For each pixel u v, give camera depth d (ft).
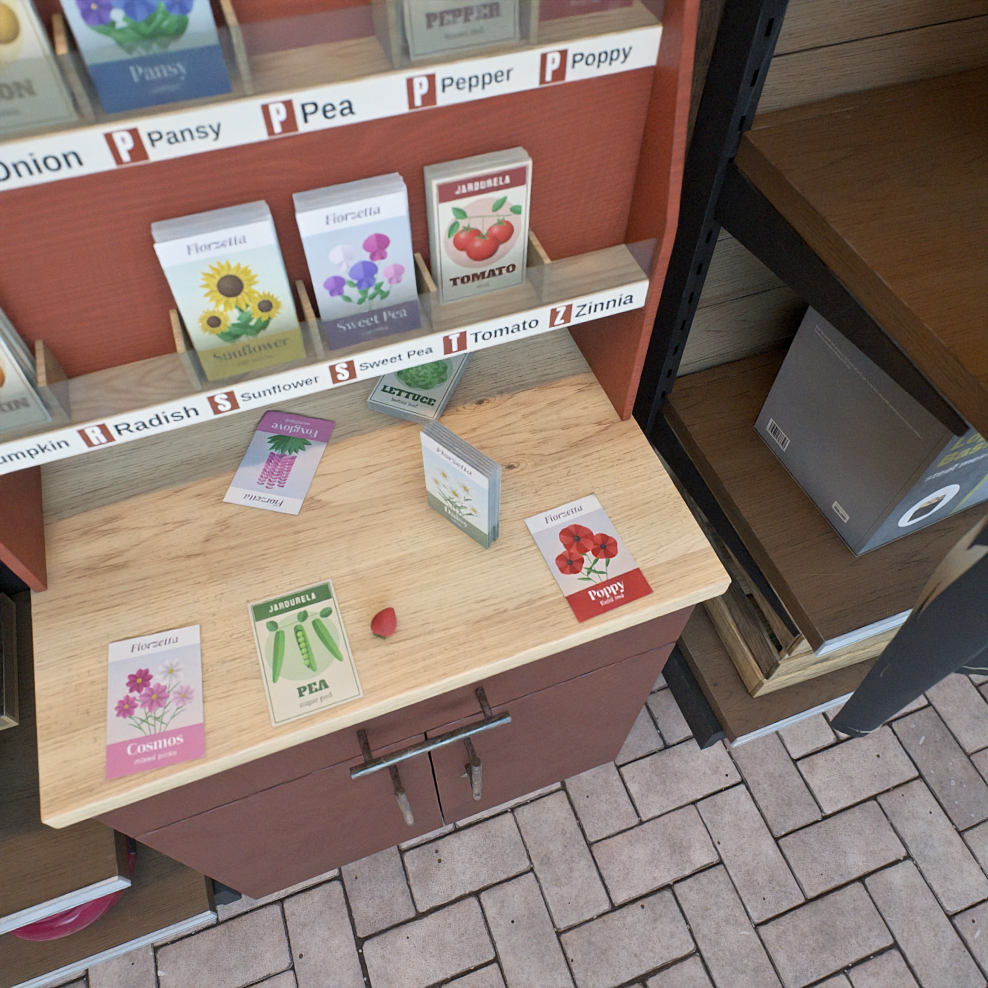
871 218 2.553
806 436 3.535
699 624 4.798
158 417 2.114
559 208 2.264
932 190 2.640
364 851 4.089
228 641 2.402
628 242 2.437
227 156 1.798
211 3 1.706
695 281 3.398
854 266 2.486
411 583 2.521
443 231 2.092
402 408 2.858
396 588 2.510
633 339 2.604
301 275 2.131
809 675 4.516
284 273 2.020
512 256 2.247
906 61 2.968
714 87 2.805
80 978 4.135
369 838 3.896
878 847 4.528
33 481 2.645
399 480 2.745
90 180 1.732
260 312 2.031
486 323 2.275
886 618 3.329
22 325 1.953
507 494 2.718
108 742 2.220
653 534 2.634
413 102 1.859
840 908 4.349
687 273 3.350
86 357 2.095
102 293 1.961
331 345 2.180
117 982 4.115
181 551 2.576
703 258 3.298
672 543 2.616
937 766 4.791
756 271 3.650
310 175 1.908
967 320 2.292
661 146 2.094
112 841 2.987
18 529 2.401
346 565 2.554
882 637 4.331
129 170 1.744
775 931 4.284
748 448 3.831
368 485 2.732
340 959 4.188
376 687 2.326
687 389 4.040
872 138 2.808
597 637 2.514
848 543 3.520
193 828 2.804
